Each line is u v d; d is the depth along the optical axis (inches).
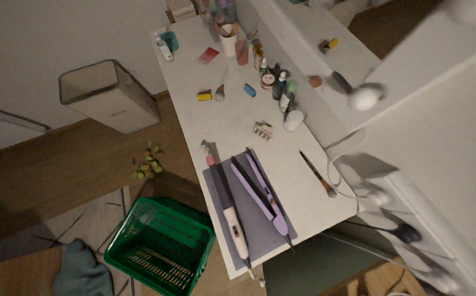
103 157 57.33
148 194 51.68
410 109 12.15
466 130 10.09
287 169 22.50
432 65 8.92
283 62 25.26
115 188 53.09
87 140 60.17
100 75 48.51
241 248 18.27
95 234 48.42
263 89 27.45
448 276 12.86
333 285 18.85
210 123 25.98
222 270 43.34
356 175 20.40
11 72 41.51
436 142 11.62
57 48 40.65
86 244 47.67
